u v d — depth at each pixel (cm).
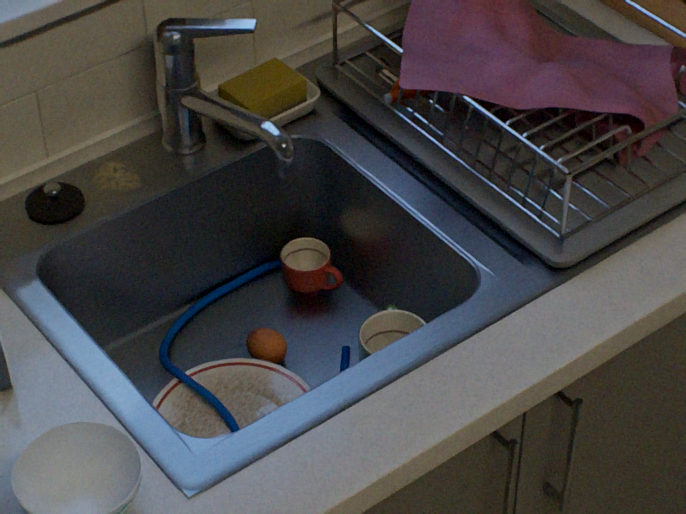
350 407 155.6
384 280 187.7
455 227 174.8
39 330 163.8
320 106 191.4
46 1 165.7
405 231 179.6
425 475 160.5
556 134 186.2
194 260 188.6
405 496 160.3
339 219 190.9
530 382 157.8
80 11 175.1
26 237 174.3
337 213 190.7
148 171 182.6
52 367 160.1
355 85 193.8
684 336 180.5
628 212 175.8
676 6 204.2
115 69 183.2
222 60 193.3
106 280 181.2
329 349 186.3
